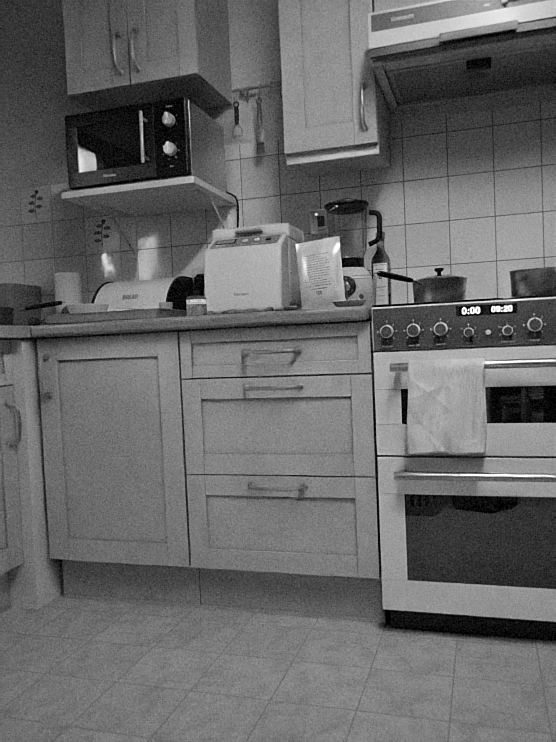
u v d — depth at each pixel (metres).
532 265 2.261
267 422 1.969
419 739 1.379
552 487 1.715
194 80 2.293
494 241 2.292
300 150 2.144
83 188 2.346
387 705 1.513
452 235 2.331
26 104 2.808
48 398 2.175
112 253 2.725
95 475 2.149
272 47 2.487
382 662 1.717
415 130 2.347
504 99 2.264
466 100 2.300
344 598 1.990
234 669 1.714
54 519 2.195
